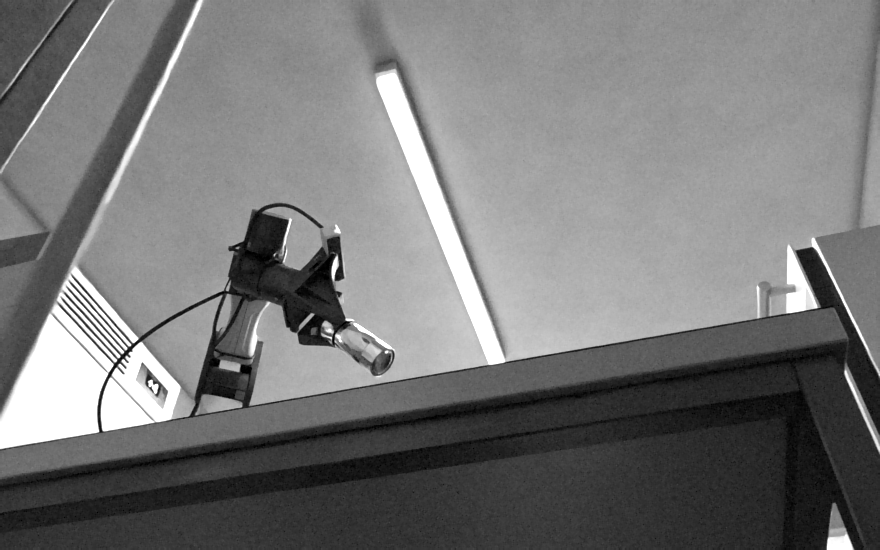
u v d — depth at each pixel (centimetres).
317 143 270.5
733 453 67.9
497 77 252.0
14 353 14.9
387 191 285.2
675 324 335.3
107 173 18.5
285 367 357.8
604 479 71.0
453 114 261.9
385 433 64.2
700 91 255.1
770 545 79.8
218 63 249.1
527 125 264.8
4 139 35.2
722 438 66.2
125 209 292.1
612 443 66.9
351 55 246.8
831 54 245.5
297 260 310.0
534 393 62.0
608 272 313.6
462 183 282.4
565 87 254.4
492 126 265.2
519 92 255.8
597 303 326.4
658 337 62.0
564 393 61.9
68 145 271.8
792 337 58.6
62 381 193.9
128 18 238.6
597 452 67.9
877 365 113.7
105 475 69.6
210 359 132.8
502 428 61.4
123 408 214.9
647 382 60.6
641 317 332.3
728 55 246.0
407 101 252.8
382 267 312.5
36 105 37.7
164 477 67.5
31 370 184.6
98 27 240.7
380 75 246.1
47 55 39.3
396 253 307.0
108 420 207.8
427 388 64.9
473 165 276.7
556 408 61.3
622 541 79.4
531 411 61.7
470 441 61.4
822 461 54.7
